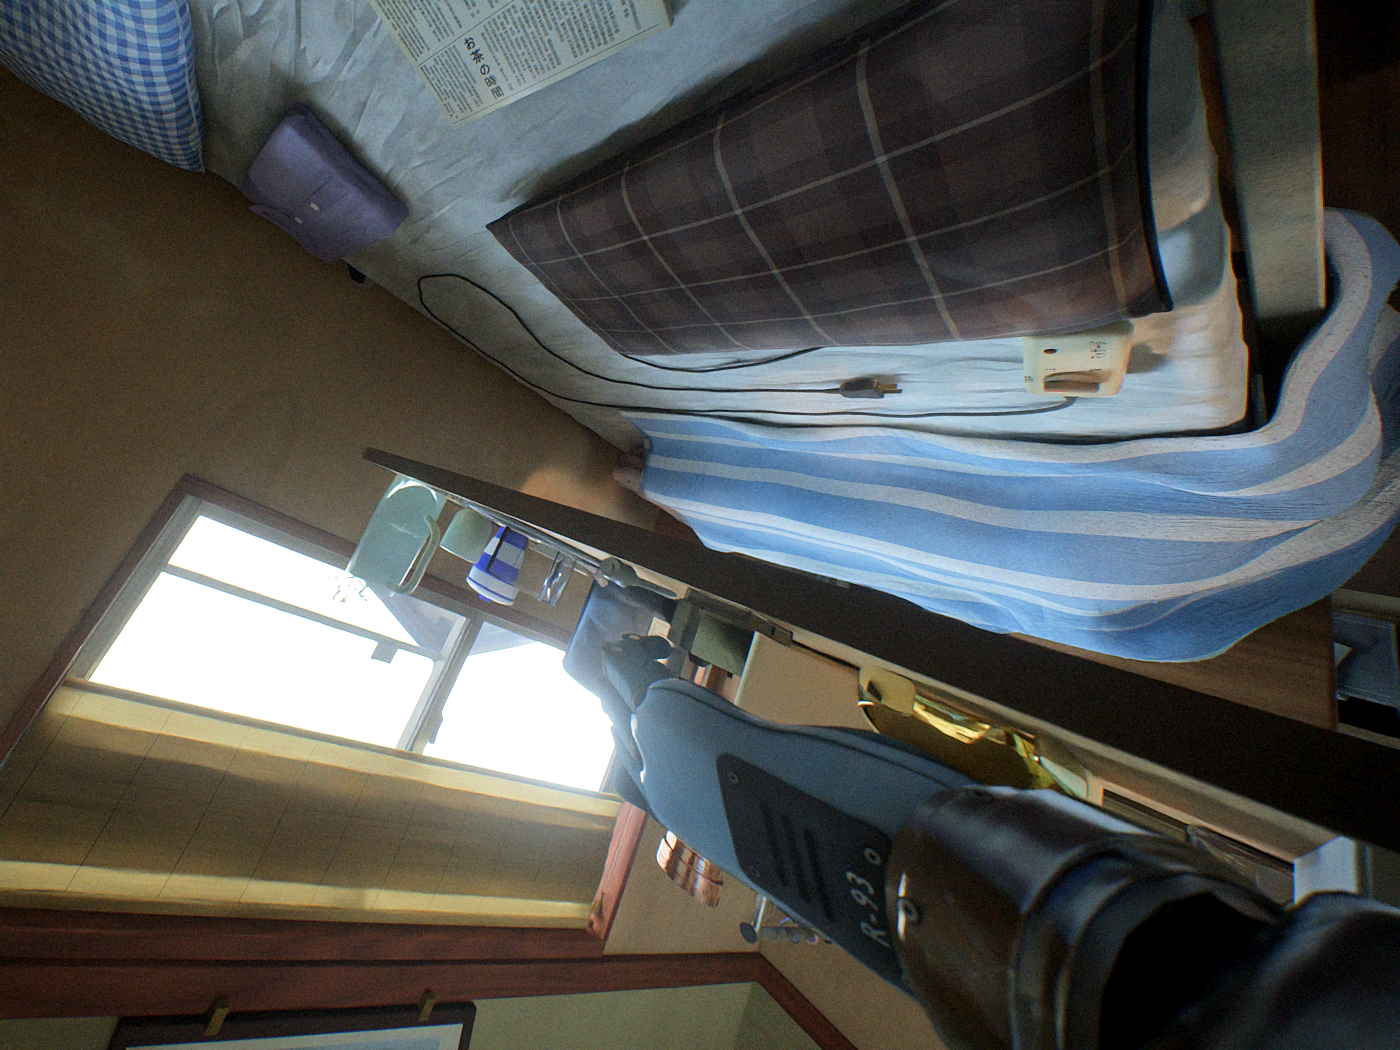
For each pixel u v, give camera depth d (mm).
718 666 351
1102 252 247
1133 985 62
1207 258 281
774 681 282
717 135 286
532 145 430
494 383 1124
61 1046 706
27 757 719
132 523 777
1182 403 364
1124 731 111
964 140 220
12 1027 681
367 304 982
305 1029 837
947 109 214
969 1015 70
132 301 788
